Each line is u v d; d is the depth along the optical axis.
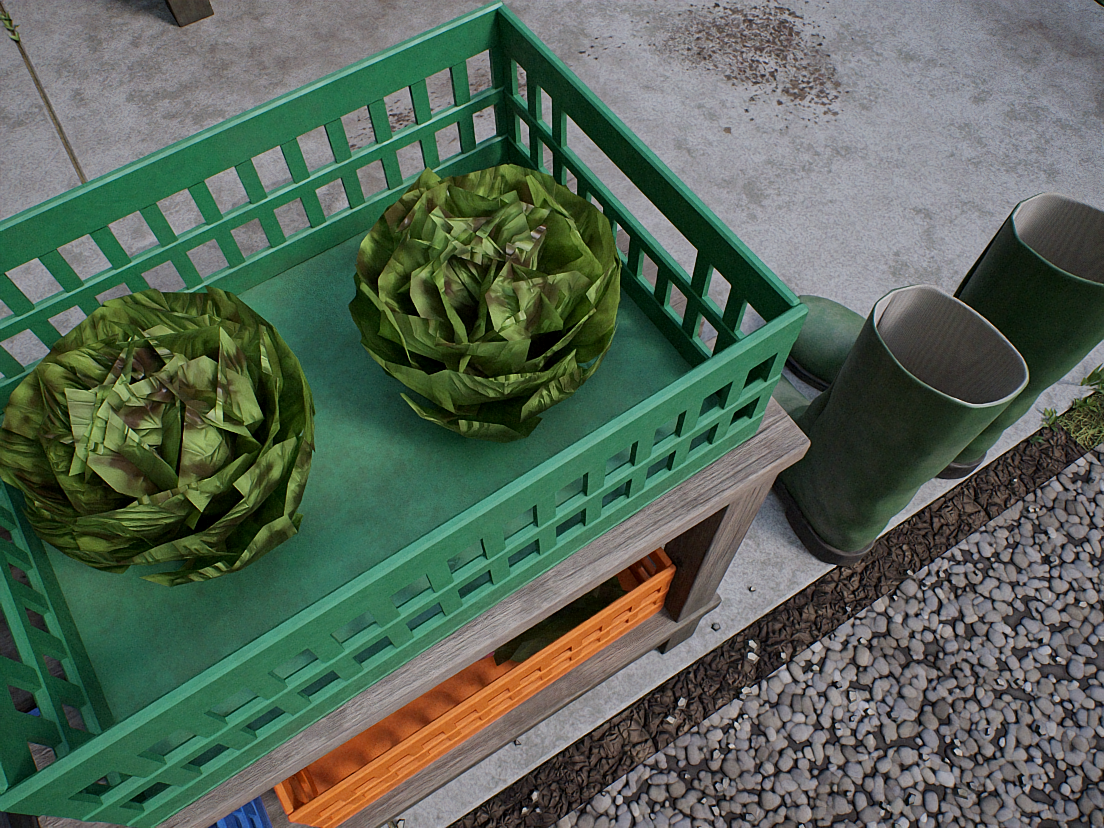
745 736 0.865
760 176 1.220
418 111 0.531
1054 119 1.267
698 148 1.247
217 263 1.159
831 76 1.315
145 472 0.403
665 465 0.473
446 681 0.762
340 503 0.489
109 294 1.137
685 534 0.641
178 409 0.391
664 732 0.869
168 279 1.147
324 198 1.211
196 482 0.379
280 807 0.720
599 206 0.599
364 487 0.493
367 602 0.354
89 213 0.451
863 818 0.828
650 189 0.458
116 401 0.392
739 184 1.213
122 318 0.444
